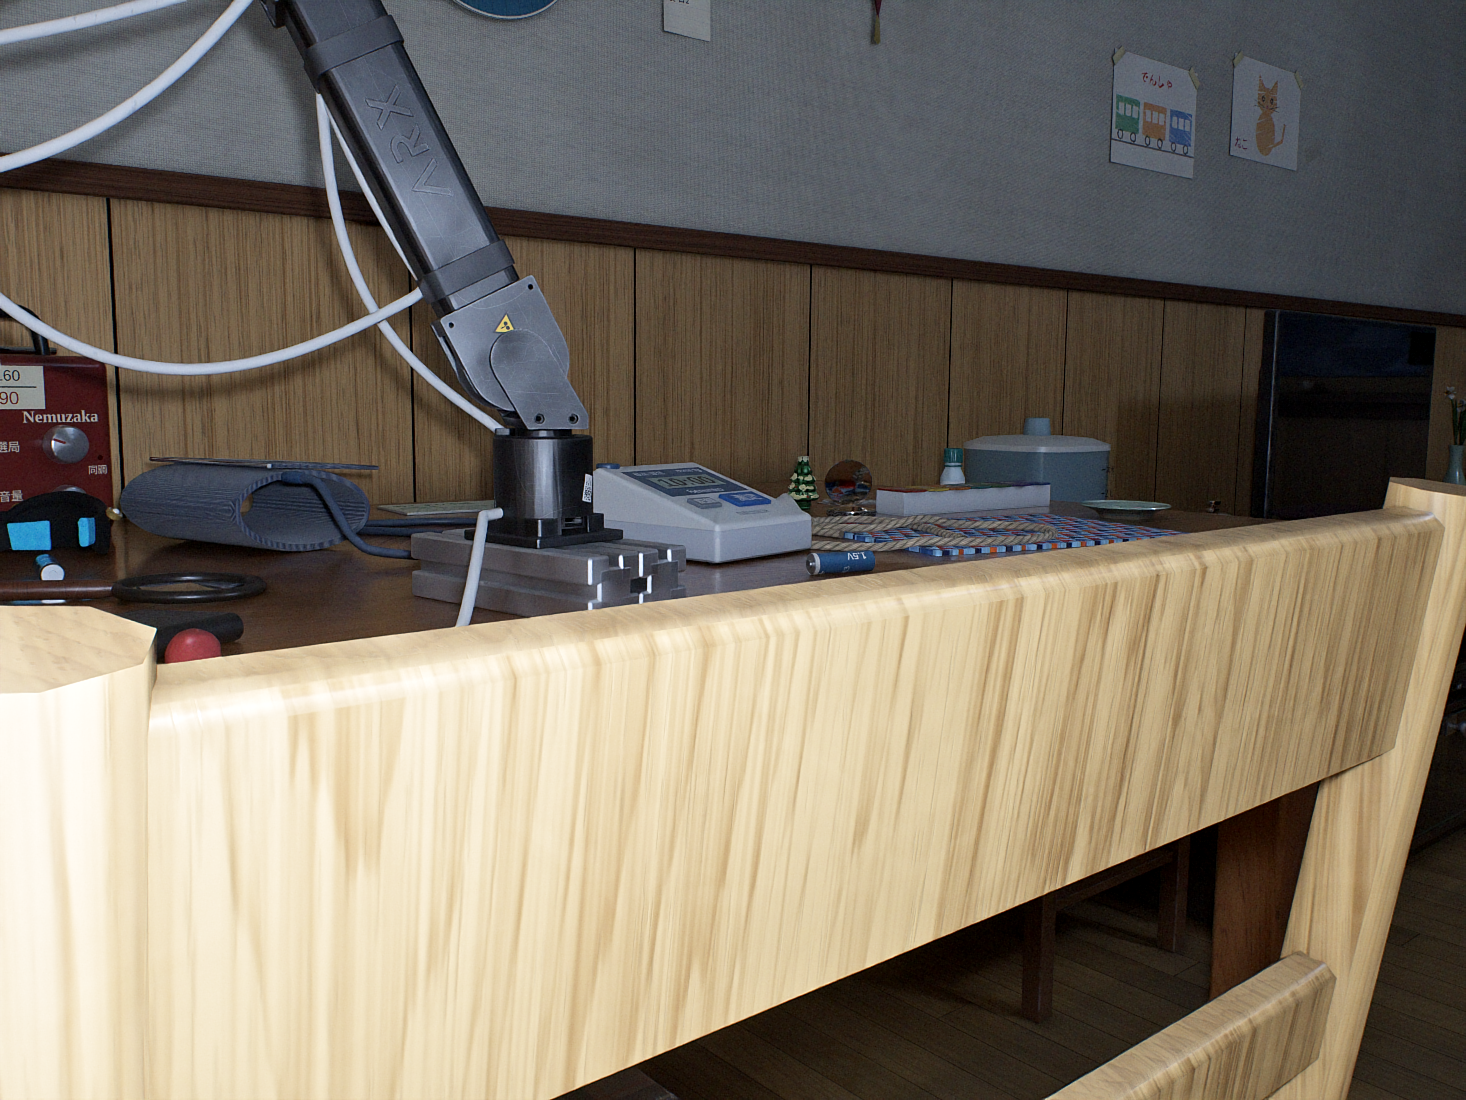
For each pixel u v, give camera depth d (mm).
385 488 1453
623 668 187
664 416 1702
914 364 2013
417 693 166
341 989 169
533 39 1518
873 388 1958
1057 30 2162
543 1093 198
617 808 193
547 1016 194
